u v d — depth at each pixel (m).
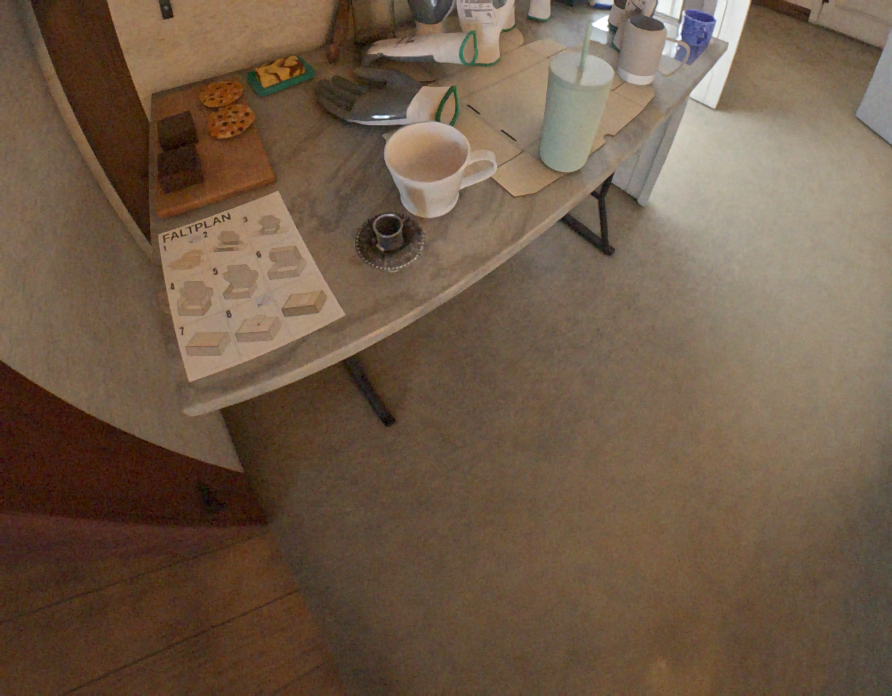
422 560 0.268
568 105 0.433
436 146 0.469
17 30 0.429
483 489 0.424
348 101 0.612
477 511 0.373
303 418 0.576
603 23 0.937
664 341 0.712
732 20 1.531
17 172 0.324
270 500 0.360
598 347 0.742
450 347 0.788
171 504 0.180
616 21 0.894
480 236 0.393
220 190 0.424
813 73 1.848
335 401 0.631
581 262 1.014
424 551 0.287
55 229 0.364
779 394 0.439
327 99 0.604
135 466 0.188
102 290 0.413
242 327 0.272
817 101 1.580
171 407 0.376
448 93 0.559
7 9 0.405
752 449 0.342
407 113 0.559
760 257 0.870
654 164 1.126
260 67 0.696
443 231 0.402
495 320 0.860
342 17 0.774
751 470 0.296
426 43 0.661
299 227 0.399
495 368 0.724
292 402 0.612
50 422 0.134
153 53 0.624
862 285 0.598
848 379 0.369
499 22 0.733
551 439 0.525
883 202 0.843
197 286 0.304
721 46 0.791
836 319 0.548
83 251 0.417
